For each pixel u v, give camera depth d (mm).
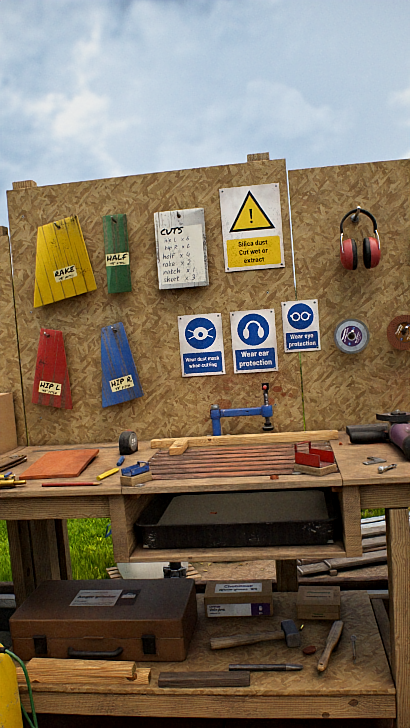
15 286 2163
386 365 2011
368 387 2024
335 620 1865
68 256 2088
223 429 2099
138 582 1956
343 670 1589
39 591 1935
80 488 1533
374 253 1890
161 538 1570
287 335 2044
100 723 1818
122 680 1603
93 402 2154
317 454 1548
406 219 1969
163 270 2055
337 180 1990
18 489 1566
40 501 1582
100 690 1593
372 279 1997
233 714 1554
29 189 2131
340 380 2034
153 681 1607
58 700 1618
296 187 2009
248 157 2034
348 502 1453
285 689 1527
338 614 1865
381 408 2023
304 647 1722
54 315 2151
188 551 1549
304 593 1961
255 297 2053
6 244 2156
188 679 1566
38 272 2105
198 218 2032
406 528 1456
